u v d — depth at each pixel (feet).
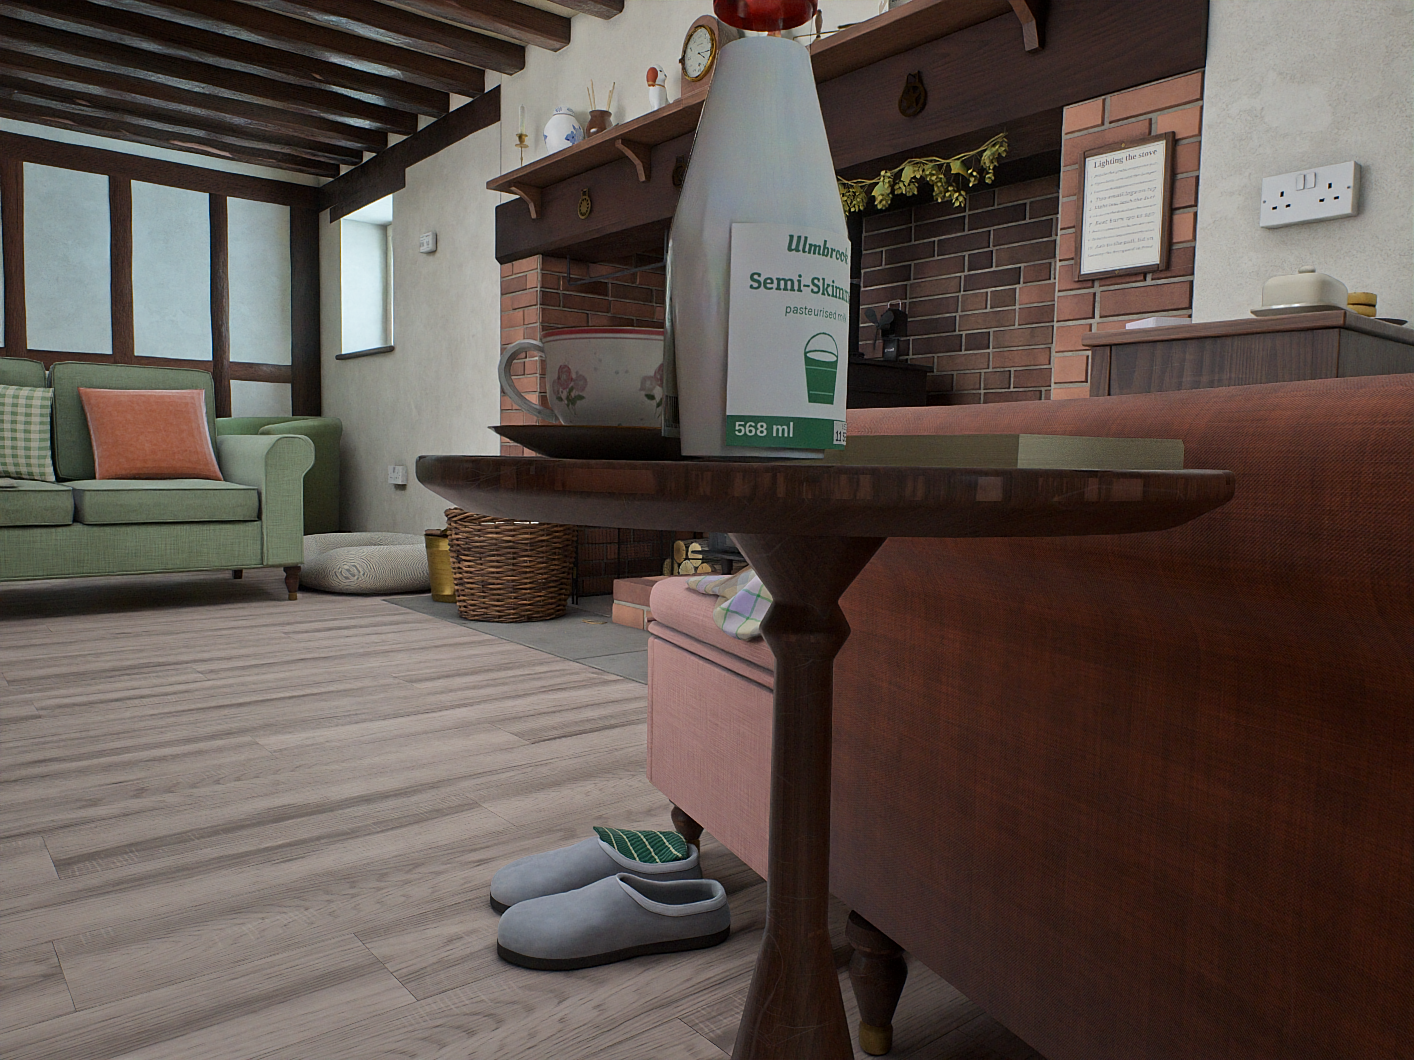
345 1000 3.494
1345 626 1.669
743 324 1.281
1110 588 2.127
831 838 3.340
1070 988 2.366
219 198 17.775
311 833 5.001
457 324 14.549
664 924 3.838
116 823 5.086
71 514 10.907
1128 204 6.717
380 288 18.541
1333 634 1.712
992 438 1.370
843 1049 1.704
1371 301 5.222
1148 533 1.956
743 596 3.770
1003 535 1.151
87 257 16.601
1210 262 6.341
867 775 3.138
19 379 12.203
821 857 1.697
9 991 3.512
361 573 12.940
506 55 12.648
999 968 2.591
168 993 3.518
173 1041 3.235
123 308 16.963
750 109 1.302
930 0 7.263
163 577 14.577
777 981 1.691
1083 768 2.318
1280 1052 1.881
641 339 1.626
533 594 11.184
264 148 16.427
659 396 1.655
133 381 12.968
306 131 15.515
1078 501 1.106
